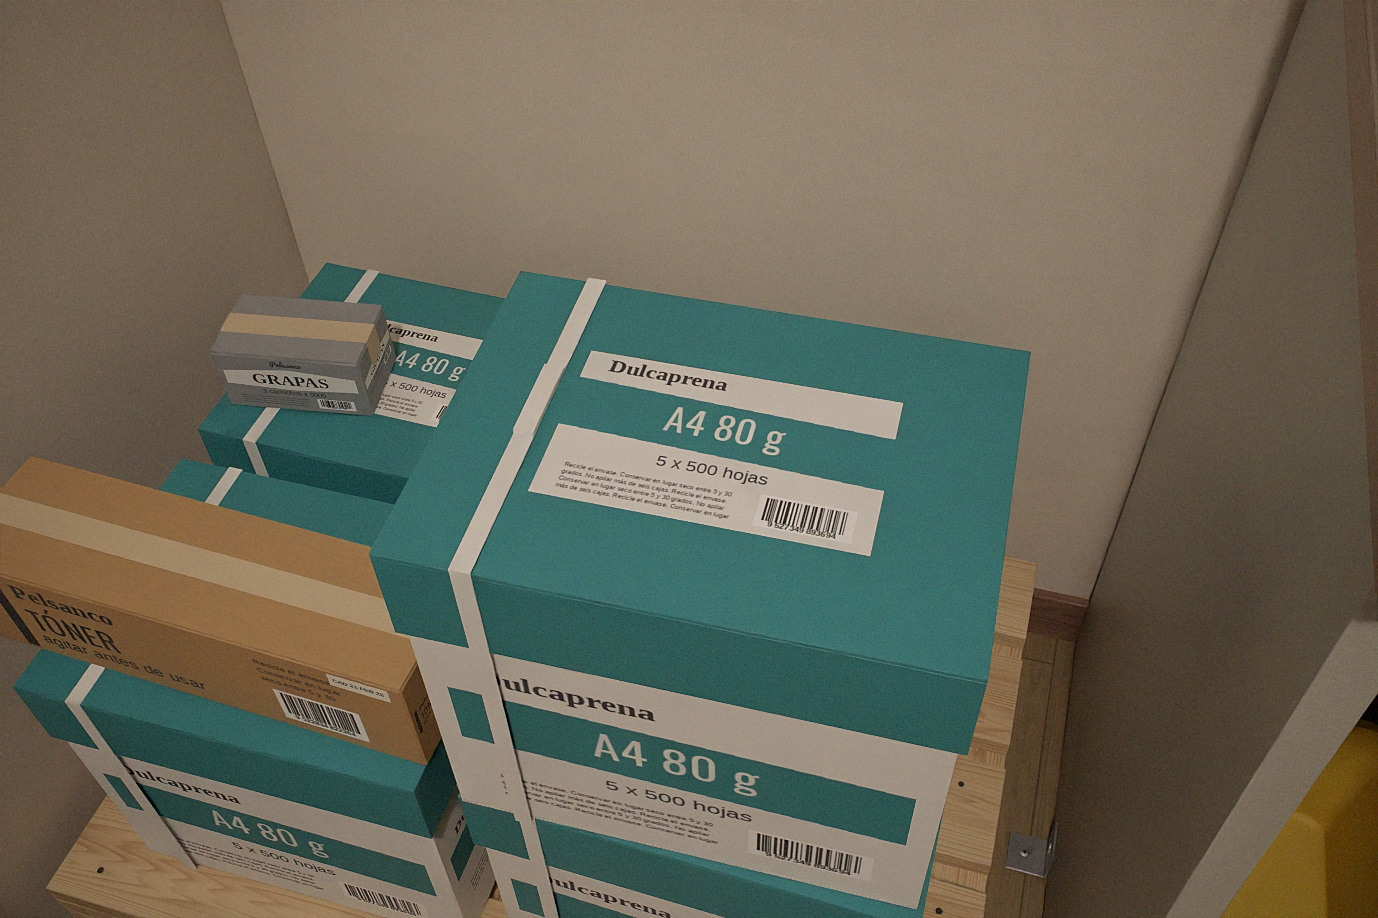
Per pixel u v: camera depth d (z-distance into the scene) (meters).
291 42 1.181
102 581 0.896
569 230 1.251
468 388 0.757
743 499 0.697
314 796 0.954
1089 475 1.290
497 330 0.790
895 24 0.998
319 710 0.897
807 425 0.733
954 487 0.700
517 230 1.271
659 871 0.884
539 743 0.797
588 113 1.143
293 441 1.119
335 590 0.887
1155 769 0.839
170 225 1.171
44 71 0.989
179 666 0.919
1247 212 0.936
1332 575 0.543
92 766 1.051
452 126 1.199
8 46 0.951
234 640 0.862
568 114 1.150
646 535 0.682
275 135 1.271
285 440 1.120
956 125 1.047
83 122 1.040
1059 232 1.093
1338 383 0.596
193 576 0.897
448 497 0.702
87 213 1.065
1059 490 1.318
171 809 1.074
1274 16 0.913
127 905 1.140
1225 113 0.975
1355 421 0.557
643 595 0.656
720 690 0.689
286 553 0.910
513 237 1.279
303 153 1.278
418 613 0.710
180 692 0.954
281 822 1.025
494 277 1.328
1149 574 1.033
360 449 1.111
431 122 1.202
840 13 1.005
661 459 0.717
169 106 1.137
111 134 1.073
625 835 0.864
